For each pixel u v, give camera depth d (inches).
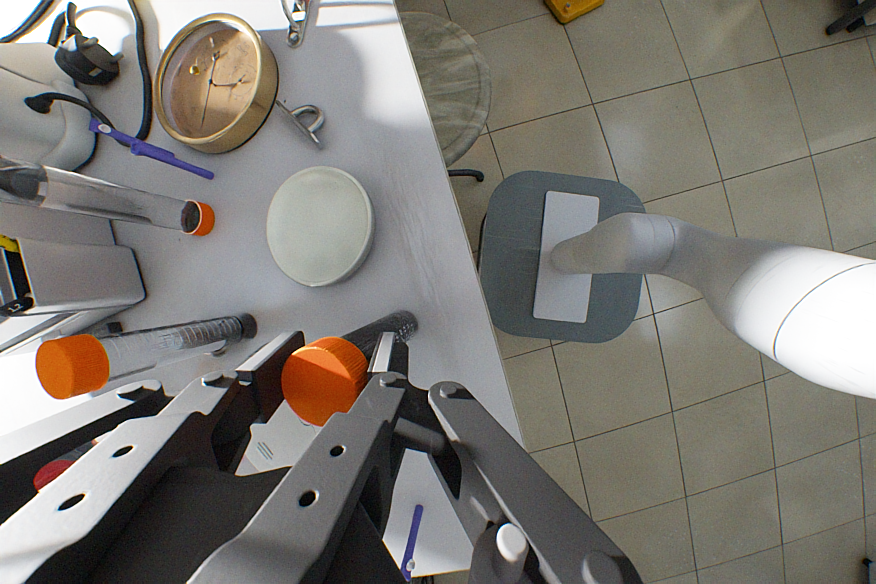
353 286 8.09
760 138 32.91
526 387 37.79
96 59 7.74
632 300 24.67
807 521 35.01
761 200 33.41
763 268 6.25
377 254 7.97
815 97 31.75
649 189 34.84
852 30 30.20
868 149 31.41
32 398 9.82
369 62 7.67
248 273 8.39
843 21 28.85
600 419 37.13
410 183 7.78
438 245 7.81
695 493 36.43
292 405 3.42
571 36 34.48
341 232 7.83
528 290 25.47
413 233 7.85
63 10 8.31
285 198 7.47
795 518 35.17
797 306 5.24
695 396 35.74
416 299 7.94
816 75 31.53
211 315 8.61
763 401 34.83
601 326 25.06
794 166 32.65
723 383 35.27
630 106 34.38
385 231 7.91
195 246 8.53
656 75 33.76
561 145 35.57
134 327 8.98
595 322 25.09
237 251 8.38
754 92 32.59
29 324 6.61
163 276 8.72
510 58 35.41
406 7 36.17
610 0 33.65
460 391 2.73
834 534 34.68
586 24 34.18
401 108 7.68
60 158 8.03
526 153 36.05
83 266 7.07
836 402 33.77
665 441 36.45
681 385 35.85
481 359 7.88
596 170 35.35
